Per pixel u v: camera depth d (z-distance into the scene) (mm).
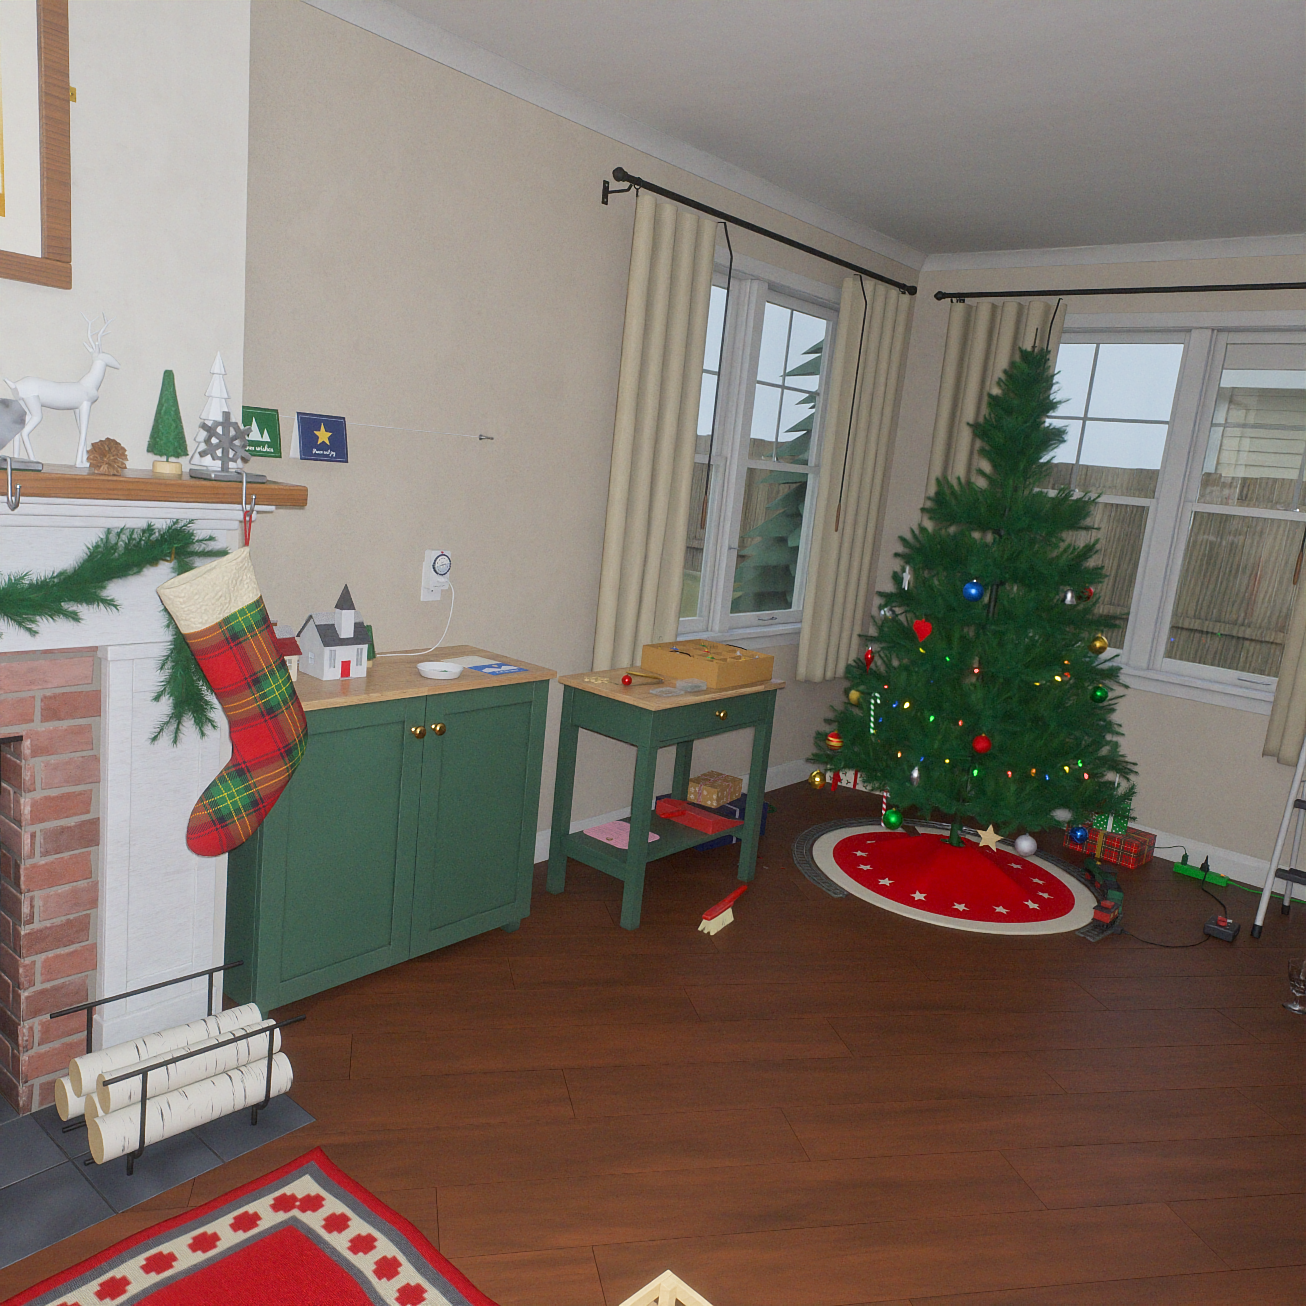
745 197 3899
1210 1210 2252
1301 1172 2418
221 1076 2138
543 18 2629
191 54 2037
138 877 2225
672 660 3497
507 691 2922
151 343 2076
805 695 4909
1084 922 3668
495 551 3307
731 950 3193
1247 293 4117
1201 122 2908
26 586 1923
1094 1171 2335
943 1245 2061
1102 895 3923
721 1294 1883
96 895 2191
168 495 1893
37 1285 1764
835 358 4416
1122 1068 2767
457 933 2955
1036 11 2334
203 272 2126
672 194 3430
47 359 1946
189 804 2278
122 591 2078
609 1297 1851
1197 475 4344
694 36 2643
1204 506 4304
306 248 2652
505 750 2971
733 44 2668
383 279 2831
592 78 3010
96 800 2156
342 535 2883
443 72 2853
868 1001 2971
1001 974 3221
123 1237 1884
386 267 2831
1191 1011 3120
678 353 3540
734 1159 2244
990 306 4602
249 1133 2178
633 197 3470
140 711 2160
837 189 3910
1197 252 4199
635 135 3390
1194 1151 2449
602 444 3577
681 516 3708
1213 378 4284
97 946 2216
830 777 5023
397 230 2836
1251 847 4240
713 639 4215
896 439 5090
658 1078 2503
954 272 4851
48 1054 2183
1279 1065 2872
